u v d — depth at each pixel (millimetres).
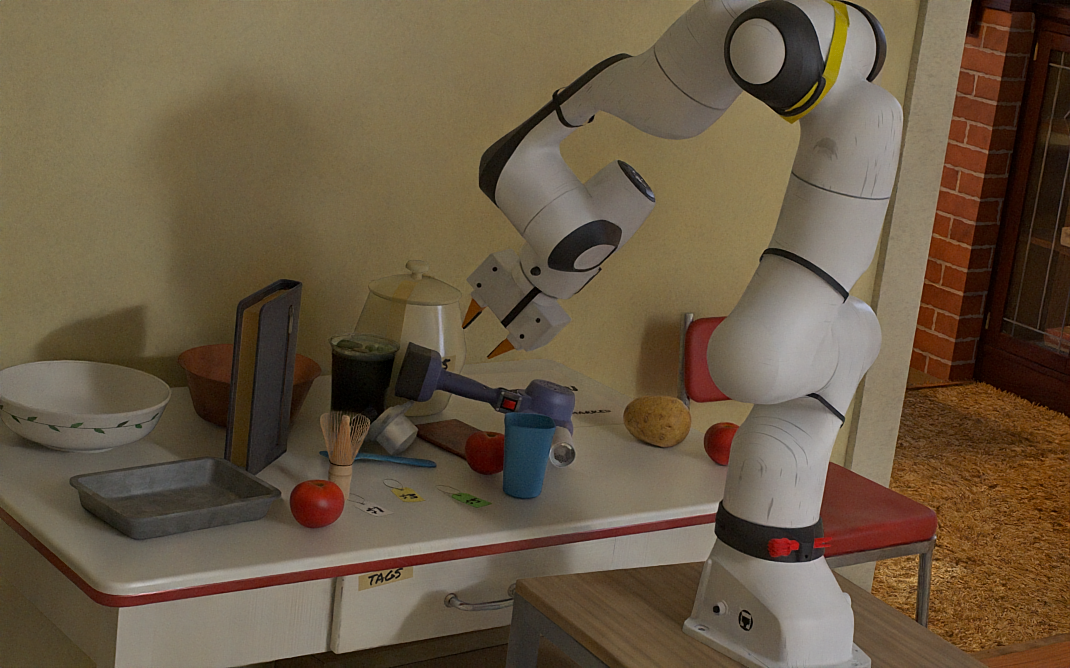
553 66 3293
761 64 2213
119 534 2456
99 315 2955
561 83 3312
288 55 3015
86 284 2930
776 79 2213
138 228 2953
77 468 2652
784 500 2350
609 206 2525
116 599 2320
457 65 3188
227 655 2489
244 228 3052
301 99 3048
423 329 2973
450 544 2571
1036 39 6460
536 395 2902
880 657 2399
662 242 3526
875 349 2401
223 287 3059
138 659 2409
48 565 2558
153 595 2342
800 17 2214
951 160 6623
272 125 3032
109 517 2465
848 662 2355
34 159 2834
